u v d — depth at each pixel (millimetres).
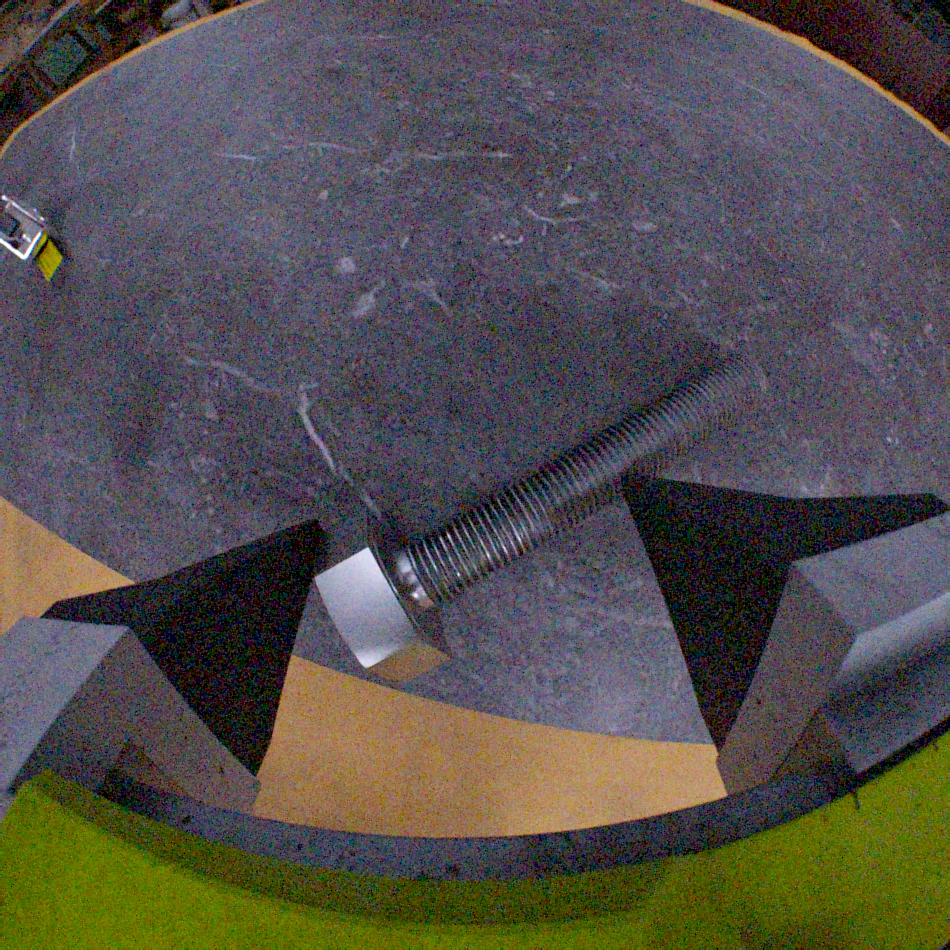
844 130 114
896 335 108
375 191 131
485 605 117
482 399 121
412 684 117
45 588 138
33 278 156
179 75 160
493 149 128
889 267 109
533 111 128
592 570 115
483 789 114
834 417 109
